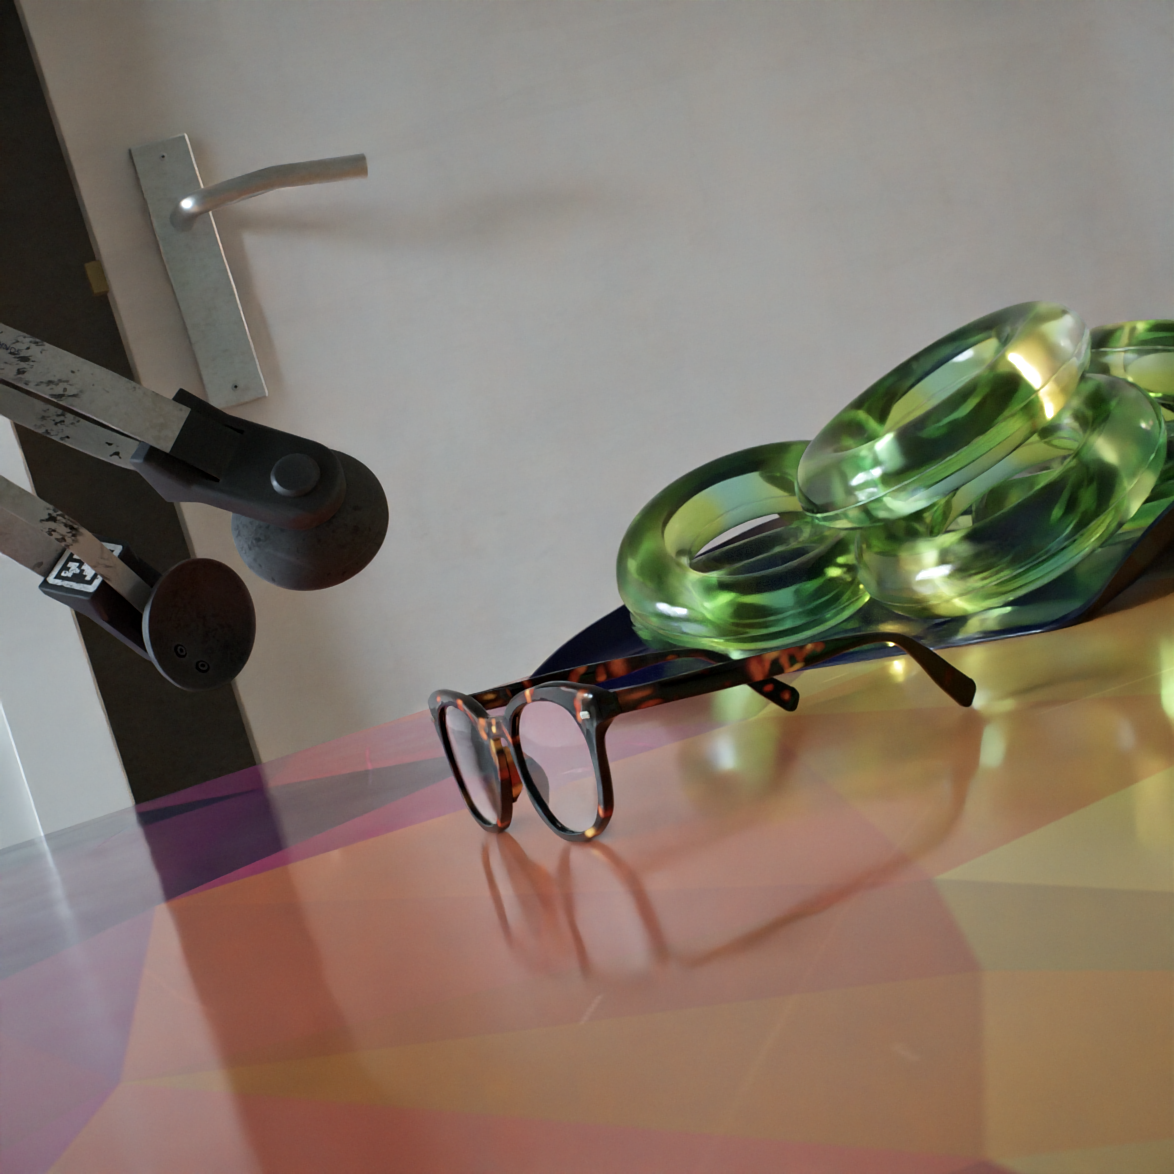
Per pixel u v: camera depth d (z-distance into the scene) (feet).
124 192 5.121
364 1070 1.453
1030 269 5.643
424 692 5.258
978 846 1.556
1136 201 5.715
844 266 5.527
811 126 5.515
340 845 2.513
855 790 1.901
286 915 2.152
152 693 6.685
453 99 5.306
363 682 5.224
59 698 4.860
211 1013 1.791
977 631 2.599
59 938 2.459
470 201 5.310
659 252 5.416
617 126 5.399
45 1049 1.853
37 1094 1.687
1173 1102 0.966
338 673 5.211
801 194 5.505
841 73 5.536
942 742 2.003
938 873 1.512
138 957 2.171
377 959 1.803
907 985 1.267
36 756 4.846
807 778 2.030
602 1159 1.123
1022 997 1.179
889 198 5.558
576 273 5.367
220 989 1.880
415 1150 1.238
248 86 5.193
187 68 5.161
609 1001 1.437
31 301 6.628
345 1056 1.507
